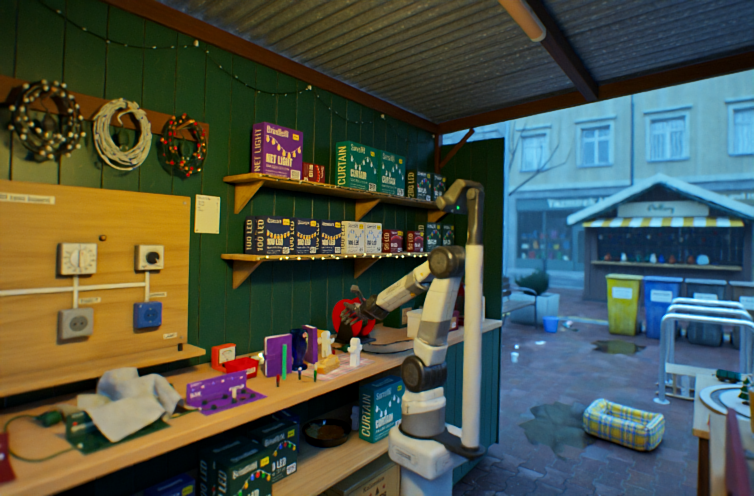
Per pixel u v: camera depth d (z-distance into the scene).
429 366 1.350
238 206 1.805
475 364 1.244
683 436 3.108
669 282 6.215
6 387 1.099
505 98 2.708
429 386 1.357
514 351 5.547
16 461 0.931
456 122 3.054
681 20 1.812
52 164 1.304
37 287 1.245
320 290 2.233
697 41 2.009
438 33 1.889
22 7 1.237
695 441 3.029
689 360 5.195
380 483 1.988
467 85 2.518
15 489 0.828
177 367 1.629
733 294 5.764
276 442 1.596
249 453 1.435
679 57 2.177
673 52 2.093
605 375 4.565
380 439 1.964
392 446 1.354
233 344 1.693
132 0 1.462
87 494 1.385
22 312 1.217
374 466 2.011
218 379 1.365
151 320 1.471
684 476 2.564
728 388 1.885
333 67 2.204
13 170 1.228
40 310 1.251
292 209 2.077
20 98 1.171
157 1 1.532
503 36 1.931
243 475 1.368
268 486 1.449
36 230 1.242
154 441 1.046
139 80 1.505
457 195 1.265
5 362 1.187
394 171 2.436
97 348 1.373
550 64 2.232
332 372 1.632
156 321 1.481
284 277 2.042
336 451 1.846
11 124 1.225
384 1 1.635
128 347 1.449
